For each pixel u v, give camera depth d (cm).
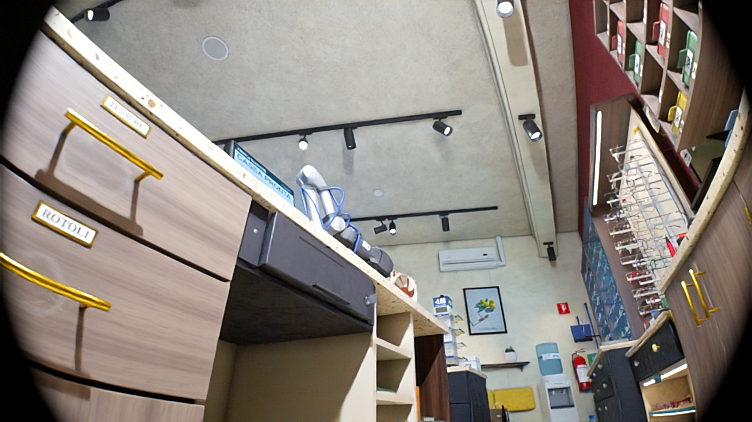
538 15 230.1
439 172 380.1
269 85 283.2
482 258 473.3
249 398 99.7
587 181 343.6
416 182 395.3
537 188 342.6
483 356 419.3
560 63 262.5
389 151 351.5
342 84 283.2
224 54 256.2
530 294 453.0
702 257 75.7
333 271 78.0
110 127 39.5
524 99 249.4
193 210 48.7
